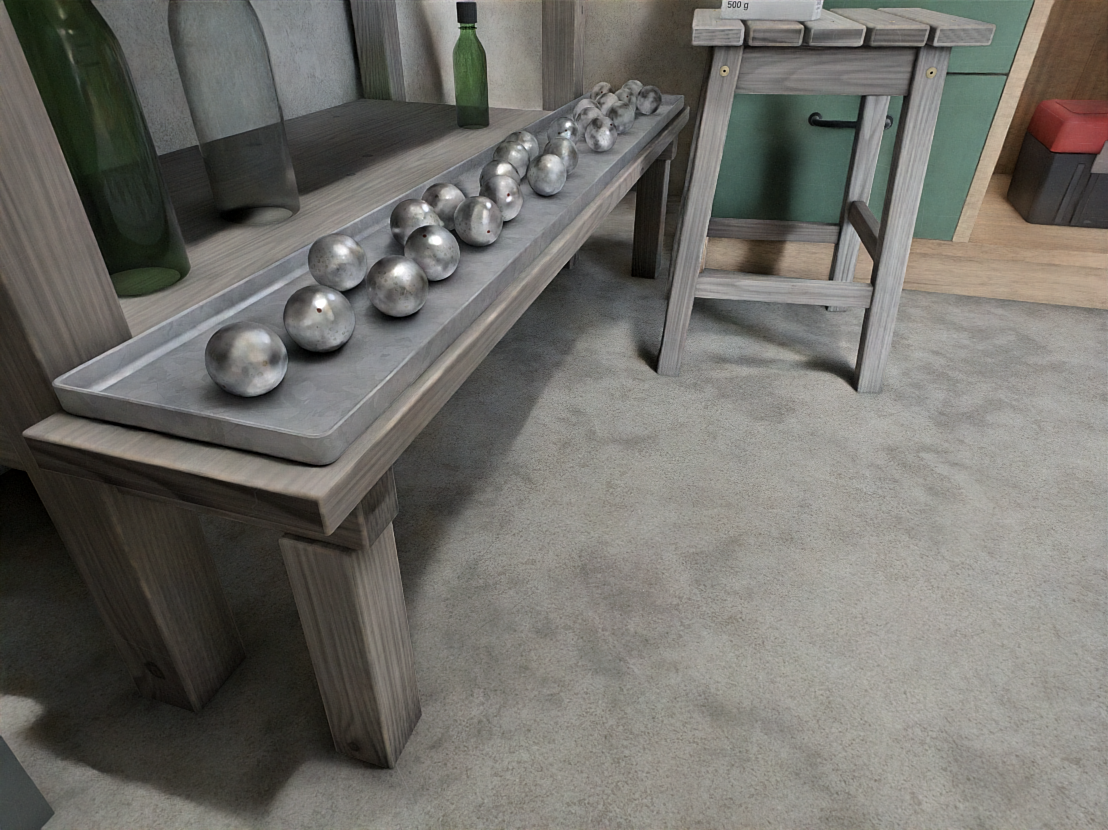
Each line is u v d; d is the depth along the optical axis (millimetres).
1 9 349
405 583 690
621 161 854
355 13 1269
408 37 1504
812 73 833
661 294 1299
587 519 770
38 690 592
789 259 1353
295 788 521
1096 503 798
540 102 1842
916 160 850
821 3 851
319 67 1247
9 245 368
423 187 741
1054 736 560
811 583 692
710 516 775
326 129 1092
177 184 817
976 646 631
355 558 418
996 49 1075
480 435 907
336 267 511
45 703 582
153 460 362
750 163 1258
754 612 661
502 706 576
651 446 887
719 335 1155
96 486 443
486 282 513
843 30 774
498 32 1786
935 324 1190
